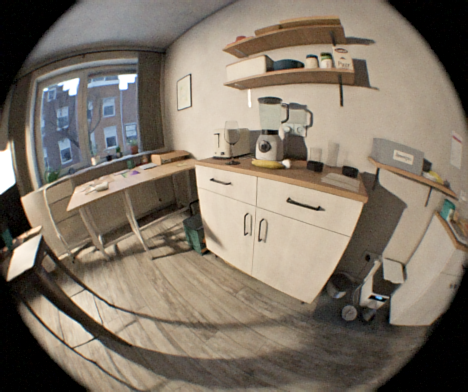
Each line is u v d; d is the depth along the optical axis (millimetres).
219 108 1178
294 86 741
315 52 547
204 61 1075
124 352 361
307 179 533
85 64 678
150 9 469
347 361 258
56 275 628
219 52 944
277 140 777
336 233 483
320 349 425
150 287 913
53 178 794
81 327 351
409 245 463
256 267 865
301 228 585
